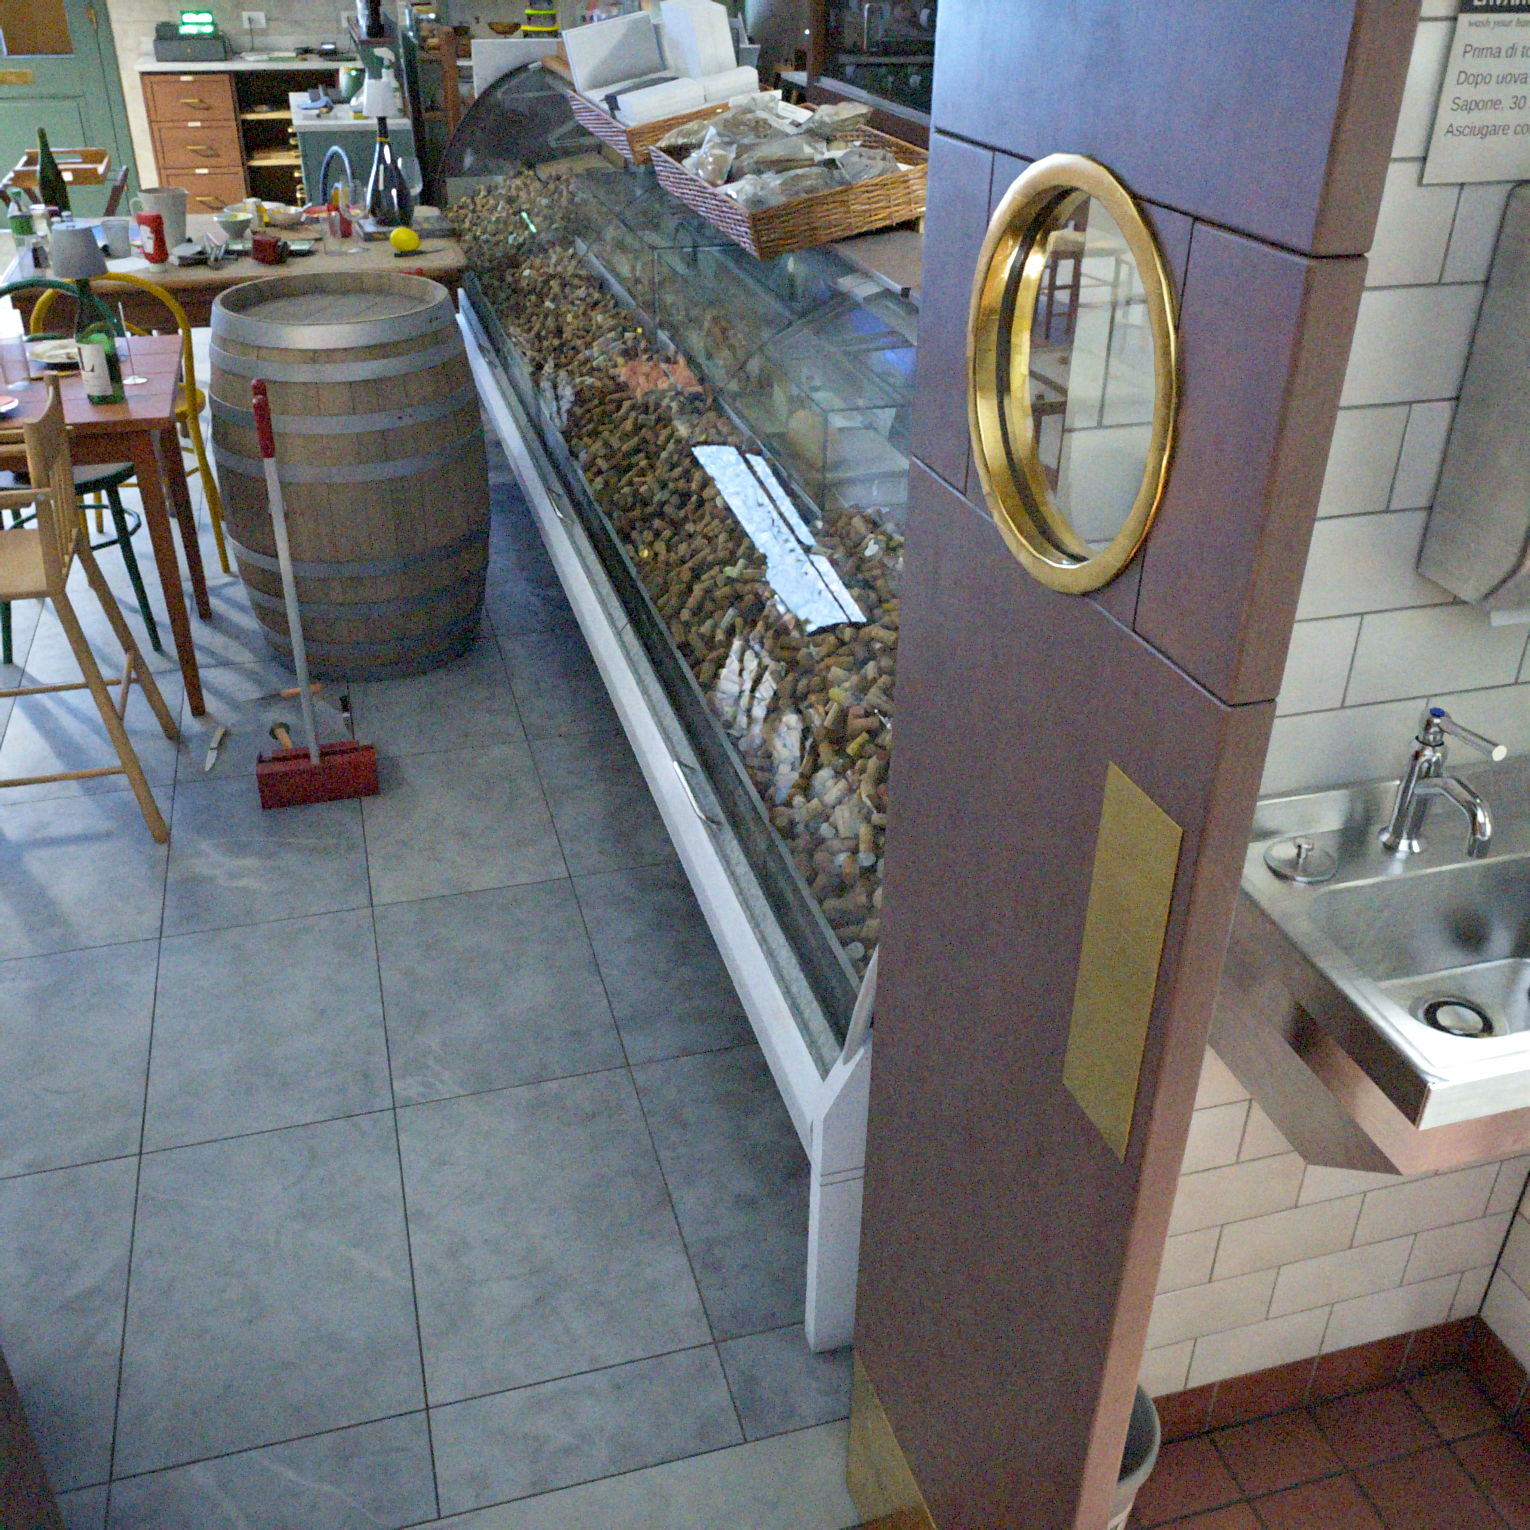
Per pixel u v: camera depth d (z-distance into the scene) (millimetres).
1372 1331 2019
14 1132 2473
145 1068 2611
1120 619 969
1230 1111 1713
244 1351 2112
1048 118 964
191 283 4463
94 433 3282
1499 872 1478
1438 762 1427
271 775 3306
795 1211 2350
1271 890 1418
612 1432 2010
